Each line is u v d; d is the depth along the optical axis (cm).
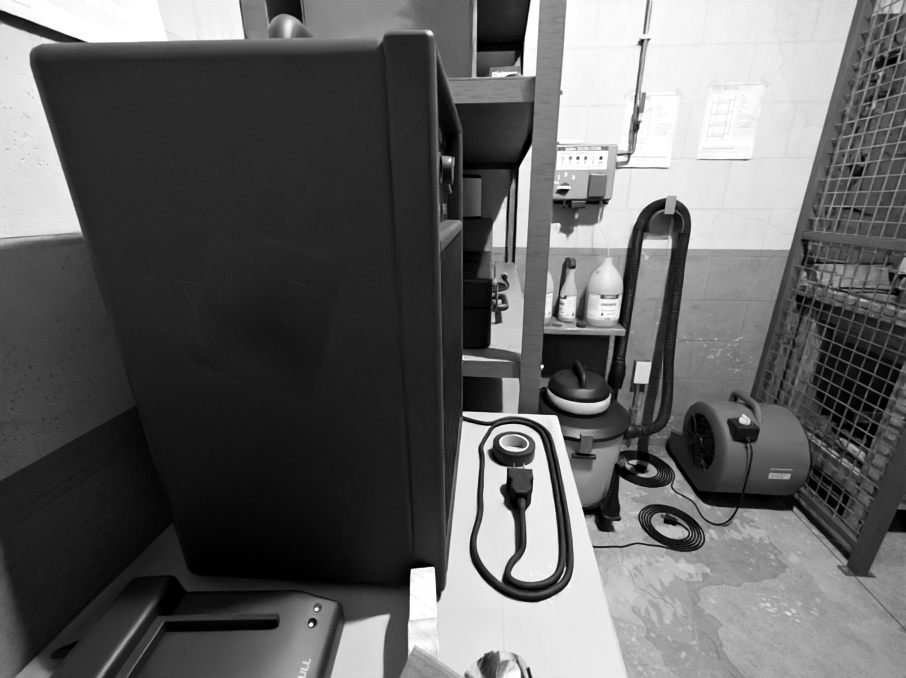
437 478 31.7
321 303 27.2
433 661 25.2
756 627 121.6
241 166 24.5
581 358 199.0
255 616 29.1
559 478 51.2
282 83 22.9
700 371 195.9
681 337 191.0
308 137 23.7
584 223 177.5
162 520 44.1
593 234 178.7
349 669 30.9
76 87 23.5
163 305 27.8
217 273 26.9
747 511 167.4
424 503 32.6
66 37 33.0
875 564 142.8
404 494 32.4
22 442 30.8
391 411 29.8
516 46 154.3
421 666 25.2
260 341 28.4
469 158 154.1
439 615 34.9
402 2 57.1
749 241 174.1
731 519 163.1
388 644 32.6
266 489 32.9
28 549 31.4
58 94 23.6
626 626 122.0
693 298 184.4
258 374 29.3
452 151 49.4
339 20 58.2
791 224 170.4
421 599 30.4
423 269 26.1
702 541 152.5
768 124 159.0
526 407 71.3
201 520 34.4
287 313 27.6
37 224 31.4
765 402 188.8
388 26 58.2
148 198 25.4
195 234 26.0
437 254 25.9
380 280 26.5
